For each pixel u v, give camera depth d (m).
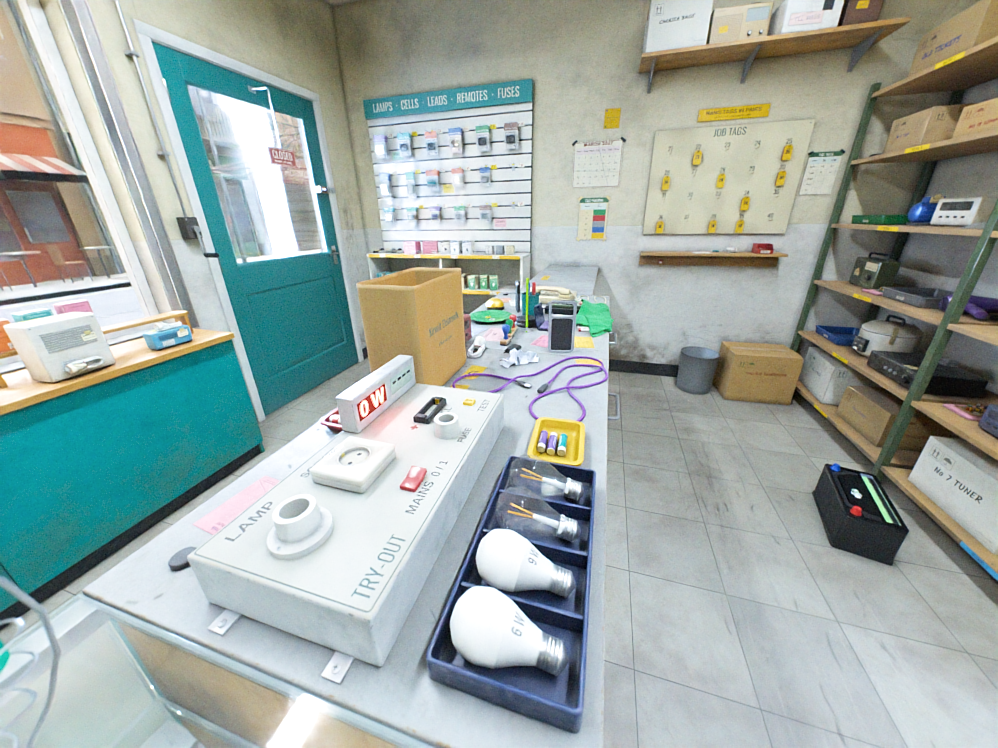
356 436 0.546
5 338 1.246
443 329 0.830
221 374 1.795
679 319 2.768
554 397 0.795
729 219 2.426
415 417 0.575
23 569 1.212
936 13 1.862
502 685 0.285
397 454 0.502
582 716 0.289
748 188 2.336
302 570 0.339
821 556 1.396
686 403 2.532
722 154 2.311
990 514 1.282
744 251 2.485
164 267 1.807
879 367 1.842
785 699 0.990
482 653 0.298
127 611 0.376
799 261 2.414
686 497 1.697
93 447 1.356
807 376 2.473
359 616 0.300
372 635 0.304
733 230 2.442
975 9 1.504
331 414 0.702
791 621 1.177
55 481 1.267
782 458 1.952
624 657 1.090
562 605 0.368
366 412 0.564
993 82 1.766
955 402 1.562
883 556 1.354
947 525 1.379
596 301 1.640
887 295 1.873
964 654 1.082
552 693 0.300
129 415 1.453
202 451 1.740
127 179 1.639
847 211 2.250
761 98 2.175
